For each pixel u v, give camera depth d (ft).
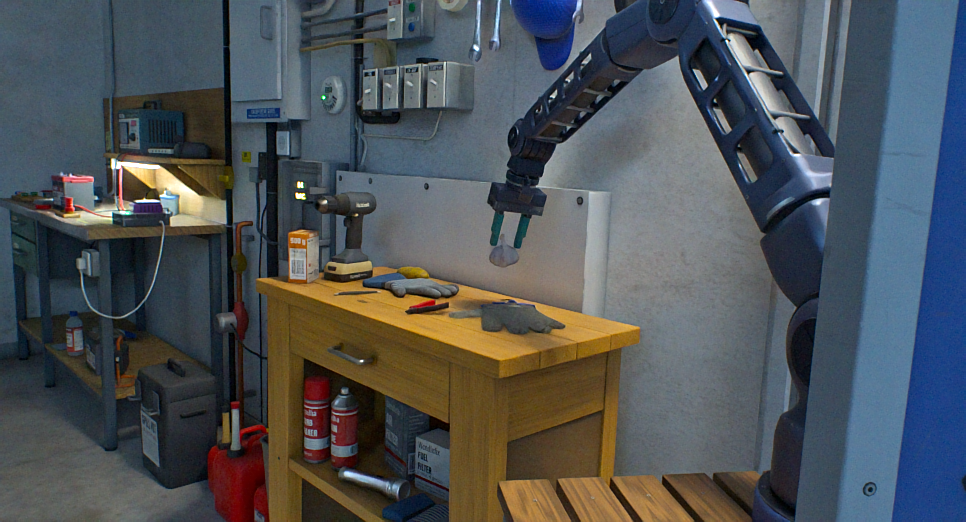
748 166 4.575
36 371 12.696
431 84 6.246
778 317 4.195
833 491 0.846
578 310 5.321
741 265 4.661
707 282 4.848
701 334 4.912
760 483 2.709
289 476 6.109
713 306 4.830
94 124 13.837
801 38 4.275
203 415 8.684
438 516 5.030
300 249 5.917
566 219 5.337
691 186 4.880
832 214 0.853
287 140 8.509
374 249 7.184
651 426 5.269
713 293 4.822
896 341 0.814
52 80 13.271
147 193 11.910
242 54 8.707
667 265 5.065
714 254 4.795
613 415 4.984
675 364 5.080
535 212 4.993
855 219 0.813
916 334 0.828
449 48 6.559
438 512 5.079
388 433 5.928
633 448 5.402
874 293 0.799
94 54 13.676
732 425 4.796
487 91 6.243
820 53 3.913
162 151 10.136
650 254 5.160
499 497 2.908
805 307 2.517
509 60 6.024
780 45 4.368
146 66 12.184
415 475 5.603
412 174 7.101
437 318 4.901
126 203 12.774
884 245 0.792
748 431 4.715
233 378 10.213
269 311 6.088
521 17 5.434
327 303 5.275
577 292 5.315
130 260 12.622
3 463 9.098
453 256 6.309
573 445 4.766
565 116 4.402
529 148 4.722
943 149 0.797
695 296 4.922
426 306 5.074
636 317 5.291
